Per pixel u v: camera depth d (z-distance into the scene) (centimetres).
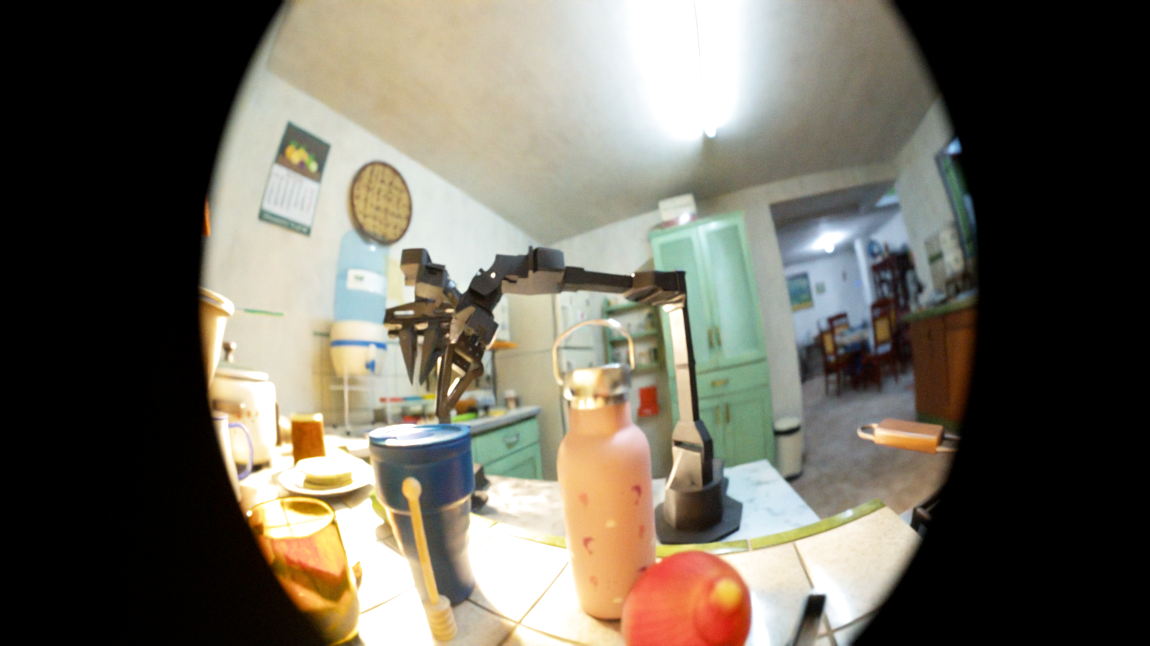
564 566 21.2
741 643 6.8
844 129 149.9
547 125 157.0
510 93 130.2
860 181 189.8
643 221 280.4
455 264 188.0
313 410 80.6
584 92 137.5
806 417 287.1
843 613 6.7
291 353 75.1
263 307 63.8
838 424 221.7
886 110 116.4
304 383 79.0
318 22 54.1
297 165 80.1
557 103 142.4
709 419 191.0
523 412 156.5
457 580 15.4
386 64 91.0
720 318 199.2
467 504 18.4
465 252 199.5
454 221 191.5
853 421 208.5
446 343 77.9
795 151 185.0
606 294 285.5
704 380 196.3
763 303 224.0
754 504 45.9
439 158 162.3
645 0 90.1
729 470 66.3
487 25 92.2
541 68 119.4
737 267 198.1
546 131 161.6
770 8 83.7
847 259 491.5
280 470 27.4
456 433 20.3
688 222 224.4
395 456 14.7
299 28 49.5
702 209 257.8
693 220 223.3
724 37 104.1
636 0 90.2
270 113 60.5
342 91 91.1
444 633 11.0
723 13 92.0
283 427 34.0
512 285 44.2
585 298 235.4
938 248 120.6
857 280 474.8
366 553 17.8
